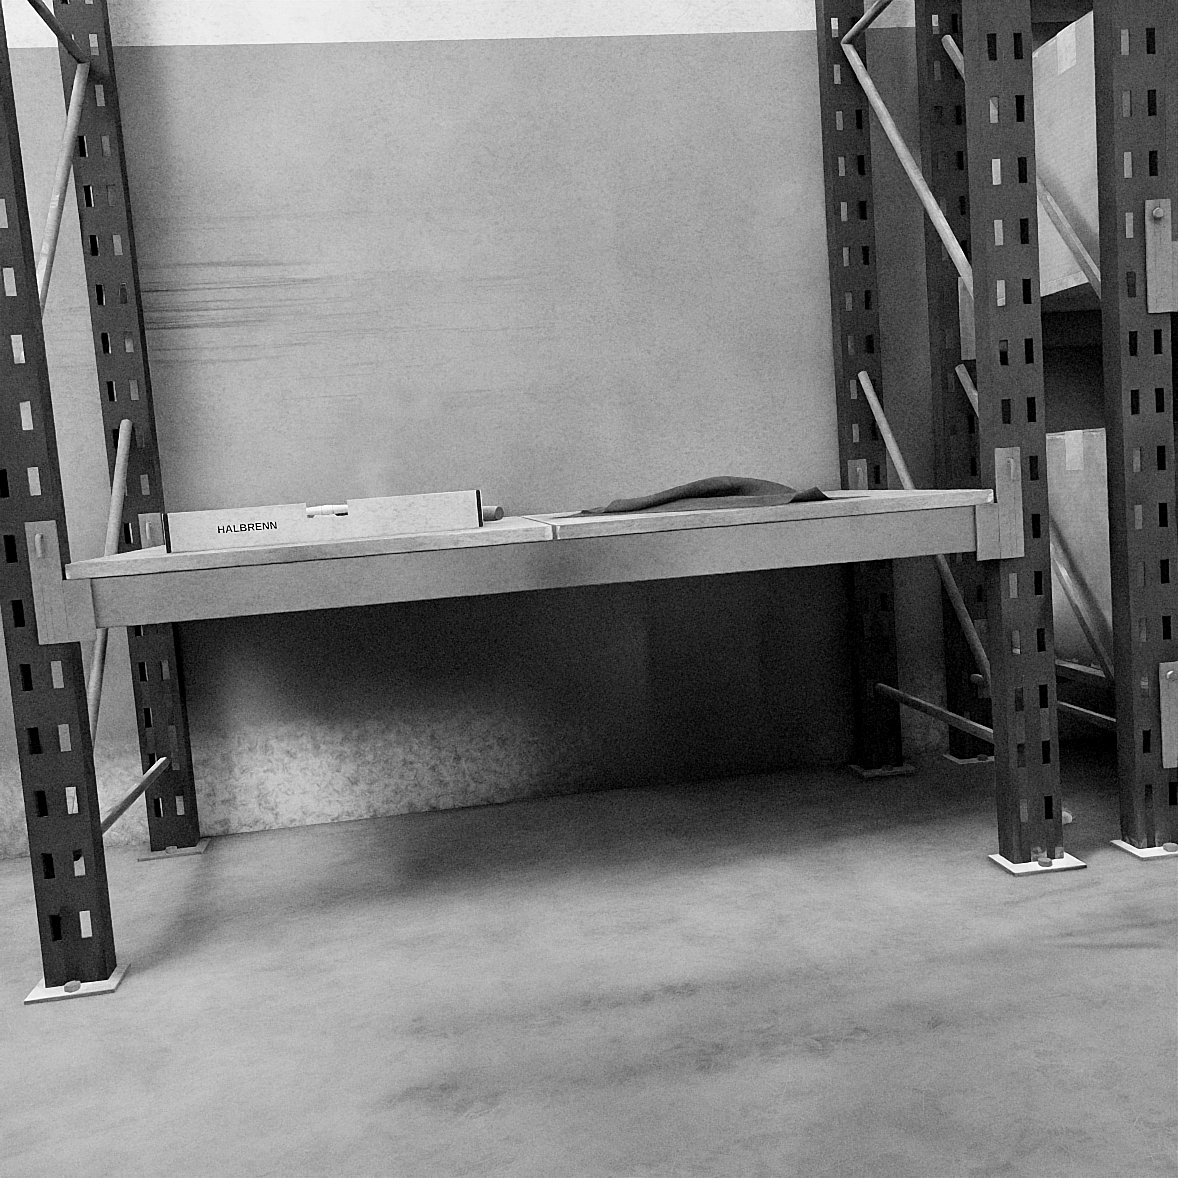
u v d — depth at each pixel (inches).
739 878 62.65
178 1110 43.10
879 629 81.11
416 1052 46.02
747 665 83.02
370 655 79.27
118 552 73.70
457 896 63.21
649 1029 46.41
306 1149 39.83
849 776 81.21
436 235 77.73
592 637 81.30
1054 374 84.52
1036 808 61.10
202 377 76.37
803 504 58.77
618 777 82.34
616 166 79.03
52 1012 52.56
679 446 81.11
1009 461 59.08
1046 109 72.22
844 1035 44.78
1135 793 61.91
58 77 73.82
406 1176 37.79
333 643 78.86
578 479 80.31
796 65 80.20
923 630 84.65
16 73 73.47
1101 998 46.29
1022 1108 39.04
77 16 71.02
